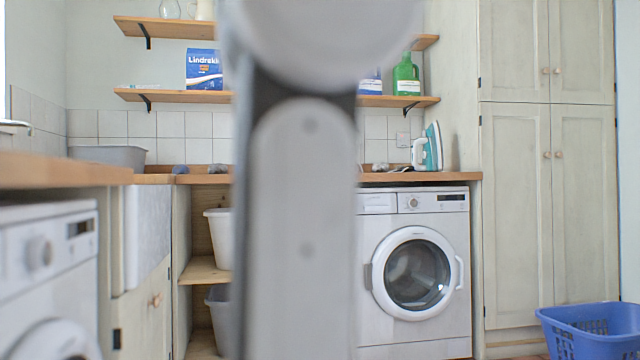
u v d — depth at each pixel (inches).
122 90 79.91
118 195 37.70
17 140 66.38
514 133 80.12
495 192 79.14
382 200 75.73
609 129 84.03
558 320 76.43
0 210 21.23
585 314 77.94
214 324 74.68
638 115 80.31
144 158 83.72
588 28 83.78
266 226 12.54
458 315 78.56
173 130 90.36
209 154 91.78
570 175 82.47
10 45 65.20
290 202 12.76
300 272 12.82
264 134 12.56
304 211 12.88
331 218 13.13
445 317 78.03
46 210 26.24
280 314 12.62
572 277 82.23
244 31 12.17
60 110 82.93
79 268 31.85
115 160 73.25
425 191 77.64
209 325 90.61
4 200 35.26
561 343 69.34
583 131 83.21
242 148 13.51
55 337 23.97
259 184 12.51
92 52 87.64
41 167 20.69
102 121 87.56
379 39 12.26
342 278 13.21
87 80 87.37
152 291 51.71
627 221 82.83
